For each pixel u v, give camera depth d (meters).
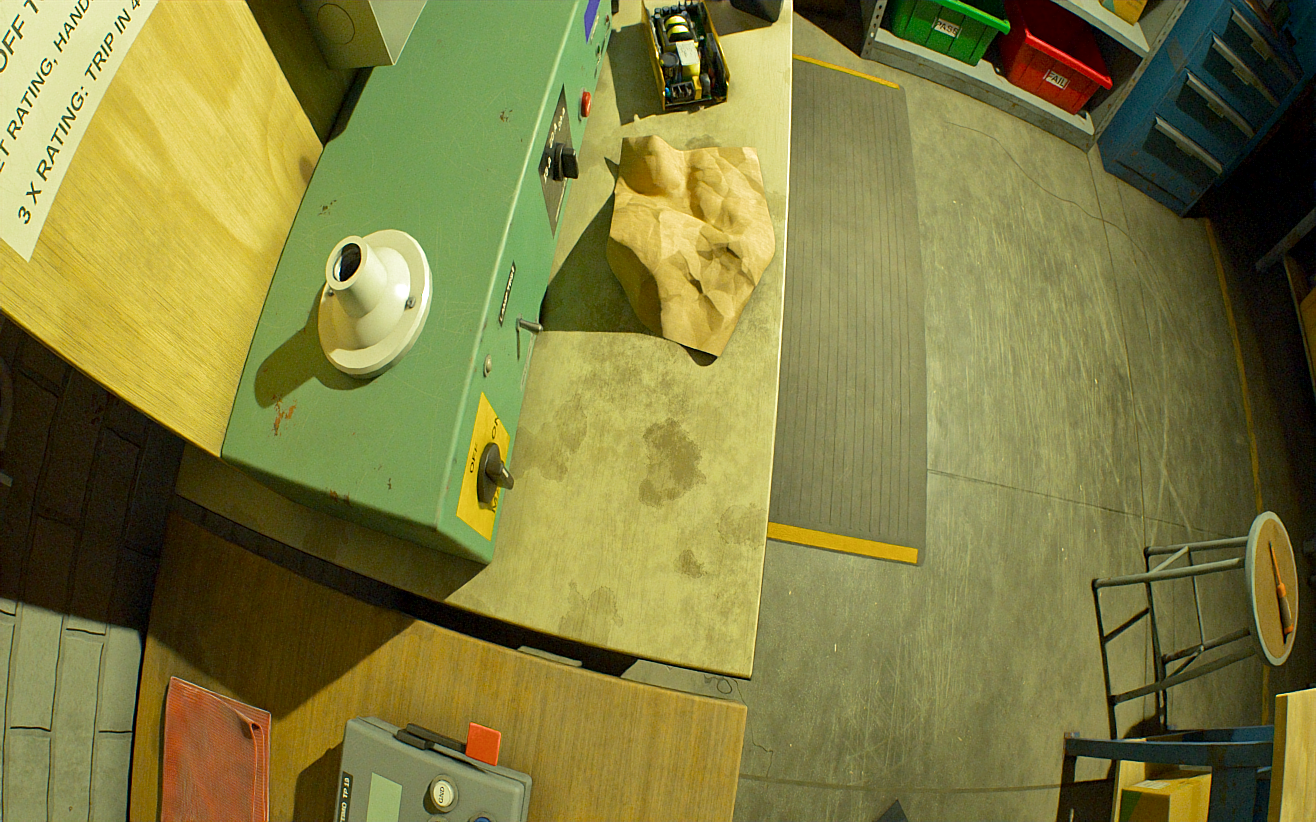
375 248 0.433
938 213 1.714
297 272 0.450
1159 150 1.586
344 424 0.409
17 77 0.146
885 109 1.825
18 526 0.314
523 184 0.473
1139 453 1.472
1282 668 1.190
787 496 1.447
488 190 0.466
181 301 0.337
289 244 0.459
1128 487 1.442
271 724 0.477
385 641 0.506
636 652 0.506
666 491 0.547
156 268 0.304
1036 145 1.832
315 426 0.409
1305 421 1.492
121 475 0.474
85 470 0.414
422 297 0.425
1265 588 0.735
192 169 0.323
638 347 0.588
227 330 0.399
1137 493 1.435
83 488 0.412
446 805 0.403
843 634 1.360
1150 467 1.458
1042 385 1.543
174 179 0.306
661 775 0.475
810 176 1.728
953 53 1.802
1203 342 1.599
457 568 0.527
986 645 1.334
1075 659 1.304
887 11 1.887
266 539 0.794
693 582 0.523
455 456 0.406
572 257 0.619
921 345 1.571
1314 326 1.342
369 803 0.407
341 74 0.495
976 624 1.352
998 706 1.285
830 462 1.470
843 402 1.516
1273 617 0.713
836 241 1.659
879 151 1.766
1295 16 0.933
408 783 0.414
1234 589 1.311
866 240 1.662
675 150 0.652
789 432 1.494
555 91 0.517
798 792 1.254
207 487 0.548
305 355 0.426
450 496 0.403
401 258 0.434
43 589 0.347
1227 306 1.656
